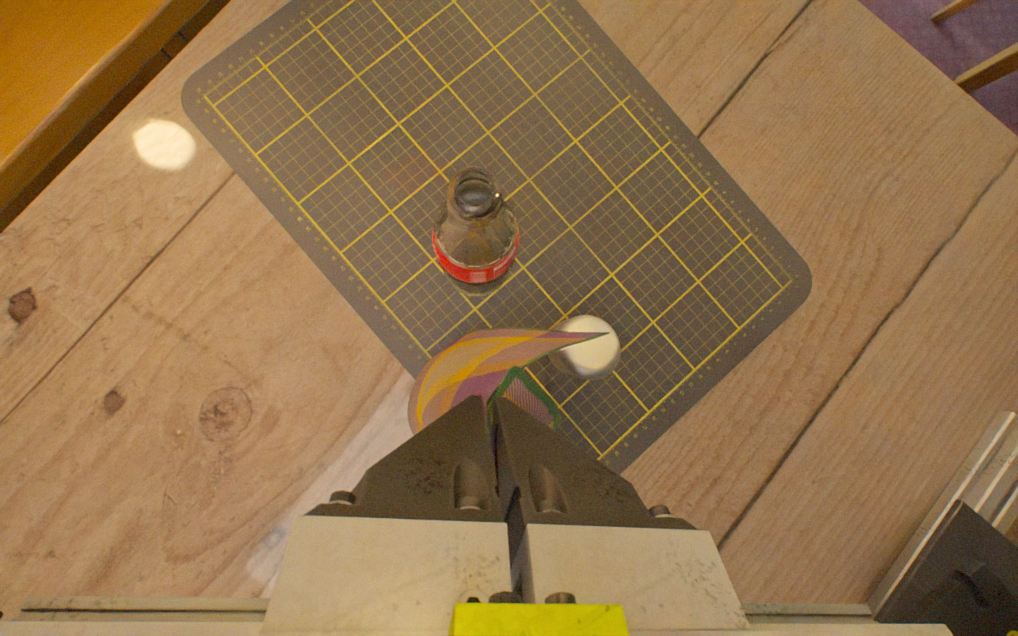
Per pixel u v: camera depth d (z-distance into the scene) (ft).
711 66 1.315
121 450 1.149
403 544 0.305
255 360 1.184
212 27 1.232
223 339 1.182
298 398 1.184
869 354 1.289
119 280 1.175
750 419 1.256
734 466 1.245
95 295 1.169
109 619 0.288
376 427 1.192
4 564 1.116
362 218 1.215
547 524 0.342
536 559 0.313
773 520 1.242
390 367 1.204
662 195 1.271
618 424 1.223
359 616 0.268
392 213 1.221
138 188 1.193
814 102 1.328
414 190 1.229
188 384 1.169
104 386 1.156
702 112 1.304
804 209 1.305
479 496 0.376
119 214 1.186
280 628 0.257
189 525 1.148
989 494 1.180
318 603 0.270
